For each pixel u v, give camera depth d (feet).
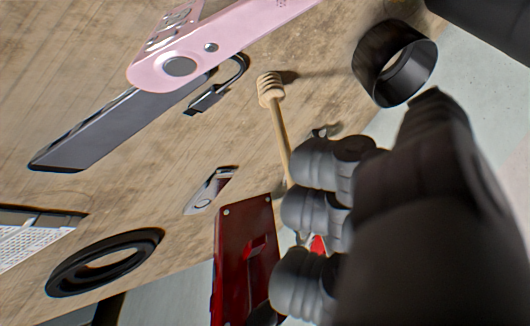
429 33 0.951
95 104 0.352
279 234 1.016
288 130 0.697
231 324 0.469
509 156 0.662
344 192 0.172
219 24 0.270
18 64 0.277
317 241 0.623
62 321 1.255
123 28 0.332
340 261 0.193
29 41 0.274
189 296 1.164
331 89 0.731
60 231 0.386
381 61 0.582
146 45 0.265
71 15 0.289
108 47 0.331
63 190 0.378
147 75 0.246
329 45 0.633
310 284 0.174
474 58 0.888
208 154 0.548
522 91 0.728
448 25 1.040
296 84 0.625
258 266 0.589
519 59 0.552
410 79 0.822
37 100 0.304
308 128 0.755
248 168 0.666
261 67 0.528
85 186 0.399
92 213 0.431
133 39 0.347
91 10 0.300
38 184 0.350
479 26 0.616
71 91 0.325
